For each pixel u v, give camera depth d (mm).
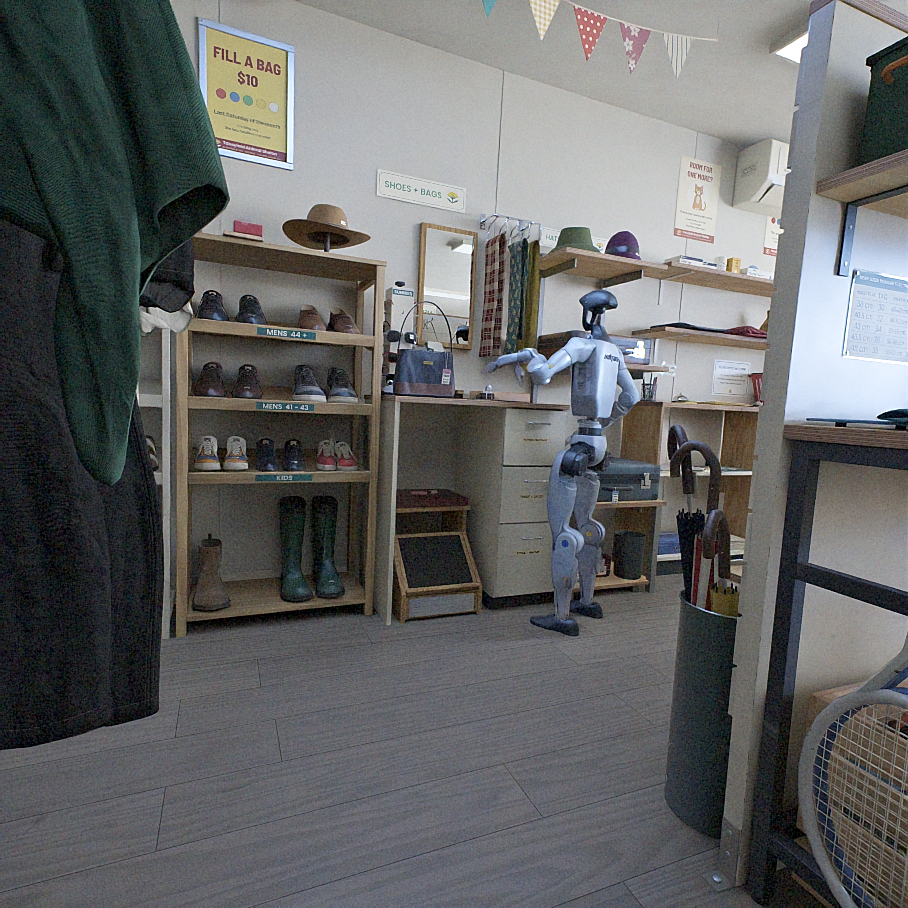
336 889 976
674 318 3092
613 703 1626
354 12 2216
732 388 3323
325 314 2345
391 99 2355
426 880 1002
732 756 1033
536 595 2390
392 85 2350
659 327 2796
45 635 413
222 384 1983
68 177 215
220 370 2028
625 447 2992
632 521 2937
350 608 2242
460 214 2532
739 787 1020
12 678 408
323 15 2217
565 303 2804
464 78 2469
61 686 423
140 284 236
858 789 817
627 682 1754
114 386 227
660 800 1237
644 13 2144
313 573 2341
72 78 212
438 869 1026
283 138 2204
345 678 1688
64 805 1143
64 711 426
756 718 999
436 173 2466
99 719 440
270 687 1618
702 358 3207
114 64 220
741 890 1021
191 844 1058
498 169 2580
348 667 1757
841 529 1035
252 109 2150
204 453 1971
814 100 903
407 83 2374
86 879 978
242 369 2077
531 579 2319
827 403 980
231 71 2109
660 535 3006
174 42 218
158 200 223
